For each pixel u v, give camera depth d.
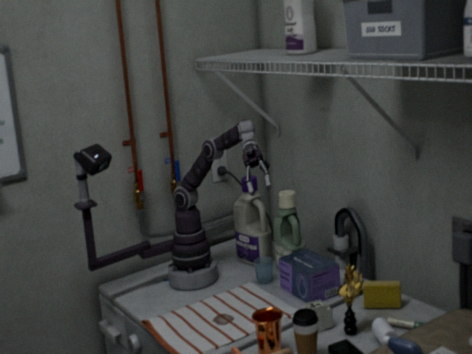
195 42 2.344
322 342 1.682
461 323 1.583
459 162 1.807
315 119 2.302
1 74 1.960
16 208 2.042
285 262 1.995
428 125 1.877
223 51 2.418
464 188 1.807
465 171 1.795
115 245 2.257
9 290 2.061
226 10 2.404
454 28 1.546
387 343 1.138
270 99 2.510
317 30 2.212
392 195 2.047
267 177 1.738
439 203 1.892
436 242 1.927
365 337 1.685
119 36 2.138
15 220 2.045
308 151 2.367
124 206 2.259
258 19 2.487
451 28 1.541
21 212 2.053
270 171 2.594
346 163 2.203
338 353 1.582
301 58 1.932
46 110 2.060
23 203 2.053
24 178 2.046
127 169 2.248
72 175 2.136
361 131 2.115
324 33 2.185
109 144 2.198
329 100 2.221
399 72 1.935
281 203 2.100
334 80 2.183
